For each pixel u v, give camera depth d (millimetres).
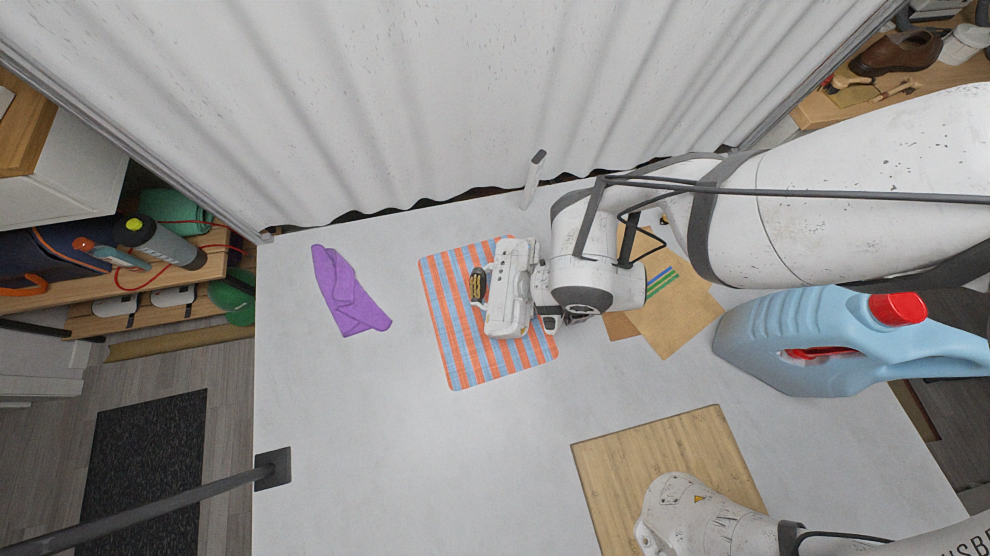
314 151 604
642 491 577
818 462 617
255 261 1396
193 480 1200
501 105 601
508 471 599
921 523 583
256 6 373
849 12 589
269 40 408
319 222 762
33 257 874
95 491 1177
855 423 644
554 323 586
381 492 581
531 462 605
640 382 663
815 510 587
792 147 222
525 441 618
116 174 762
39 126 622
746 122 832
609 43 537
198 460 1224
